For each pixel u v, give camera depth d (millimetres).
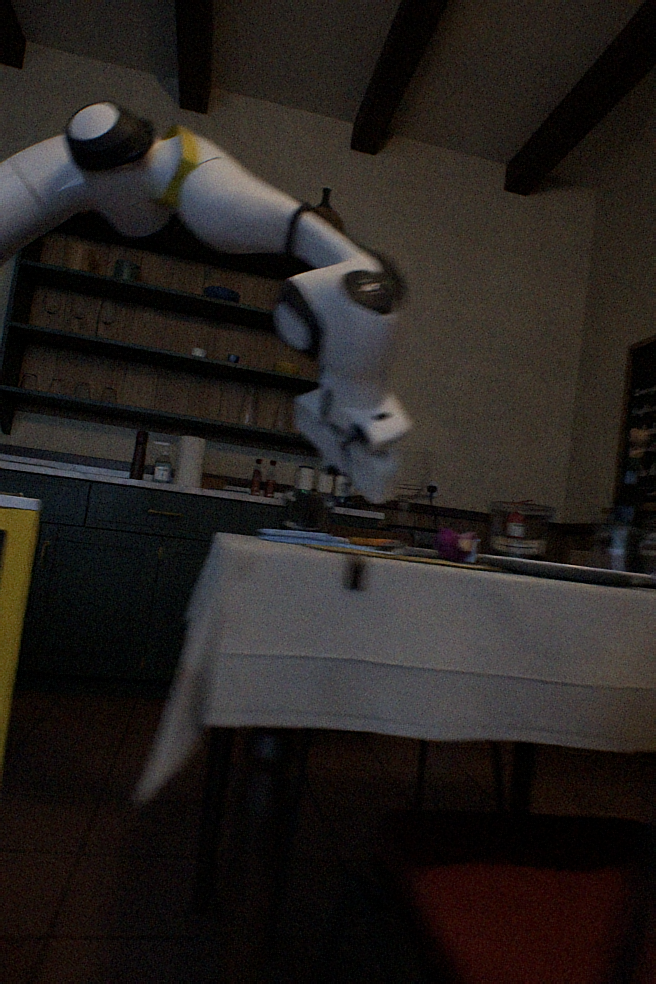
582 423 3562
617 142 3310
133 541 2629
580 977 462
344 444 832
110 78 3175
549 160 3297
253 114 3329
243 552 547
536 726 594
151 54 3084
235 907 585
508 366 3589
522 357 3610
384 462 811
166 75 3226
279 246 892
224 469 3216
